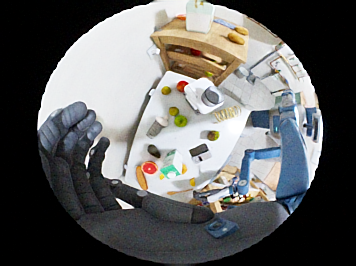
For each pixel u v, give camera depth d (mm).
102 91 218
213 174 535
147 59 327
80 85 108
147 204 57
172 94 469
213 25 142
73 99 106
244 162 506
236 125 476
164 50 332
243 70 1009
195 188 562
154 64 415
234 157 1397
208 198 348
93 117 60
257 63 720
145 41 205
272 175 1440
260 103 1197
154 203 58
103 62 135
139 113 625
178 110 442
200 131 494
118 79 260
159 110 488
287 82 456
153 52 298
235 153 1384
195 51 355
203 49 244
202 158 502
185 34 178
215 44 183
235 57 195
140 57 275
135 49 208
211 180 559
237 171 1336
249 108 983
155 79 554
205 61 360
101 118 281
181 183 559
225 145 499
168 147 519
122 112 420
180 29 169
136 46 196
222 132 488
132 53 215
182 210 50
